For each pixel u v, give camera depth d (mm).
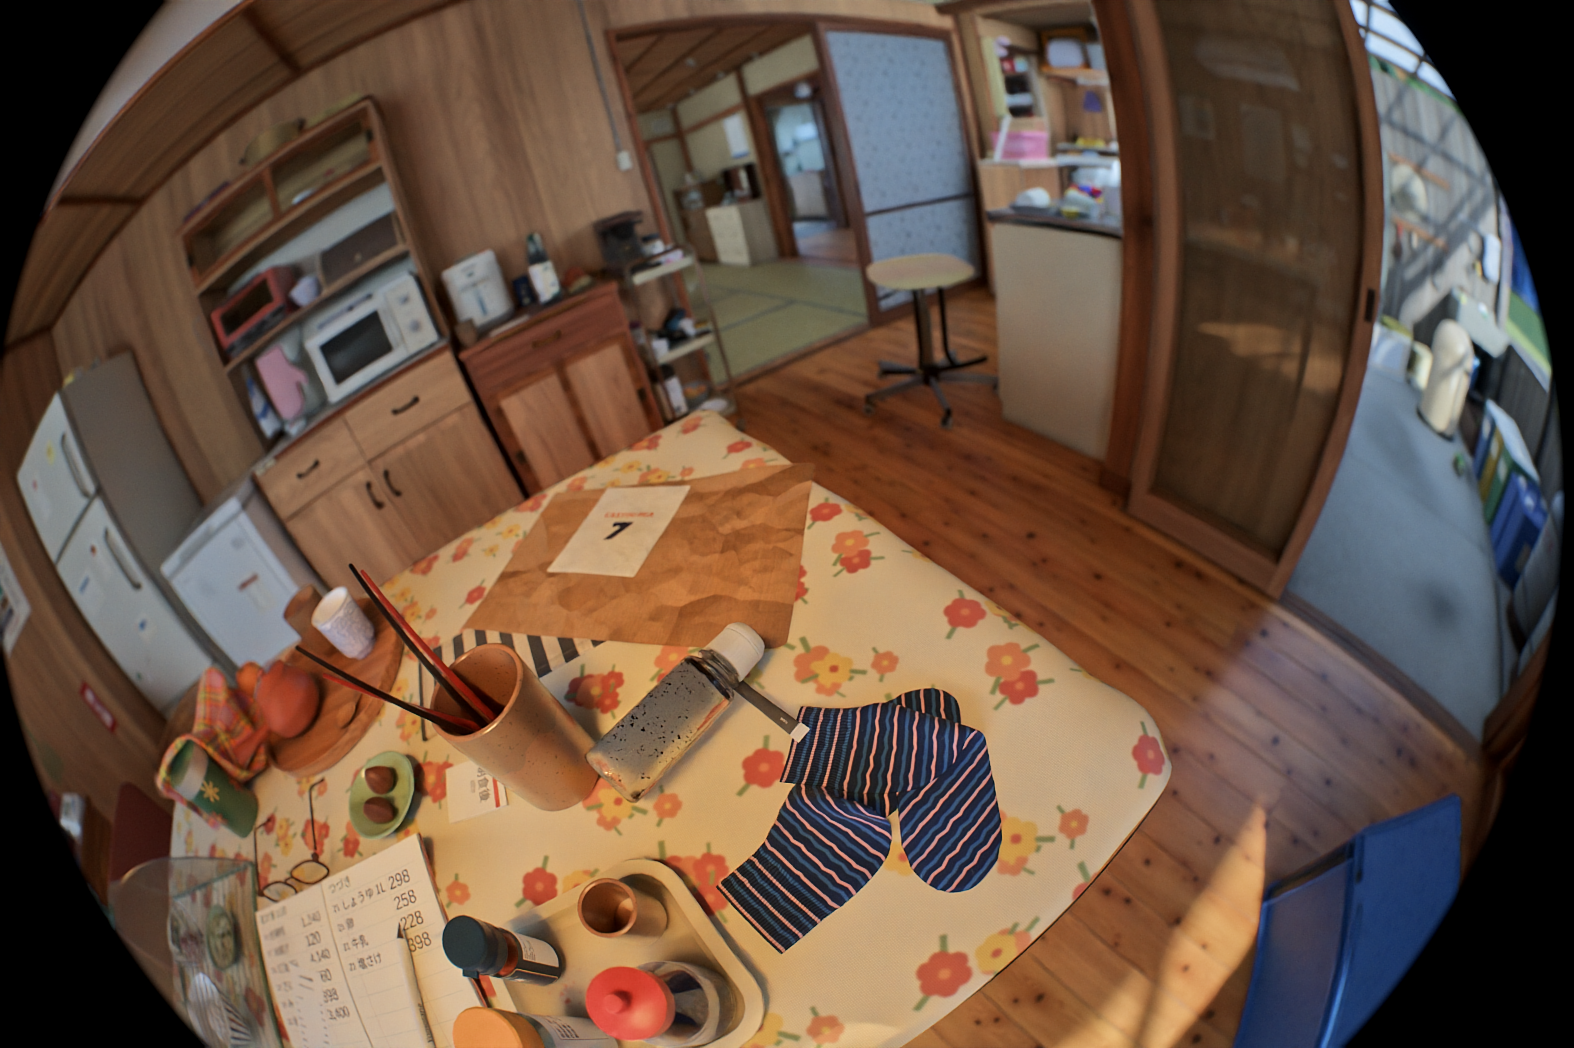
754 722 368
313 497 1293
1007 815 264
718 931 241
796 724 331
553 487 732
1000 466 1662
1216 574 1061
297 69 754
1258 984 259
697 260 1794
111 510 595
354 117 940
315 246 1235
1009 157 2407
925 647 382
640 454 747
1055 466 1595
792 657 410
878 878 254
